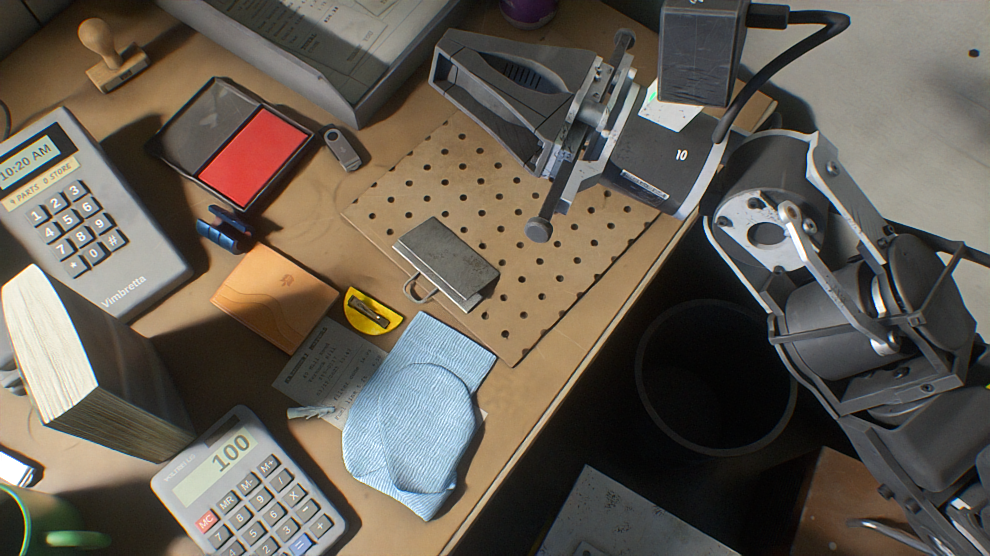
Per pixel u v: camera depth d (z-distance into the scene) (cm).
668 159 36.1
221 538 58.1
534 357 65.9
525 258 69.3
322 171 73.4
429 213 71.1
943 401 36.1
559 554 84.5
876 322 34.6
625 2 86.9
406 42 79.1
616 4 88.1
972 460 36.3
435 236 69.3
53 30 80.6
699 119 36.6
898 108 73.7
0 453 61.3
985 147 70.6
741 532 126.4
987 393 36.3
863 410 42.2
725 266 118.0
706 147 35.9
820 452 106.3
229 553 57.8
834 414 40.0
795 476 111.7
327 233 70.7
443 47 37.7
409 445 62.1
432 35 77.0
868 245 35.2
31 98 77.0
